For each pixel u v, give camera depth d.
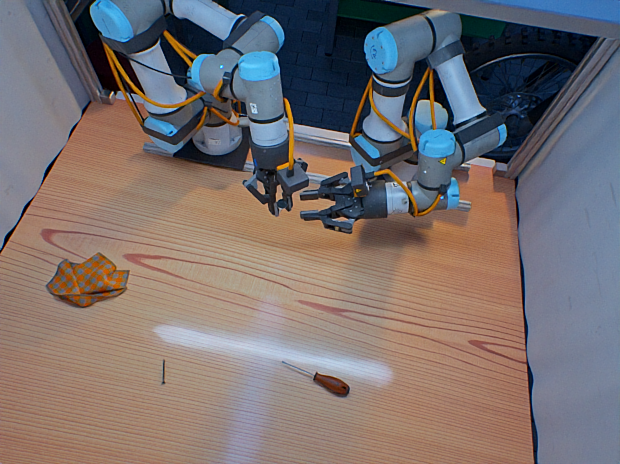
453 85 0.827
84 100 1.214
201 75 0.747
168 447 0.838
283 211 1.111
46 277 0.980
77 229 1.042
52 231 1.034
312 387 0.910
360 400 0.905
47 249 1.012
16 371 0.882
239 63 0.692
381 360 0.948
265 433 0.862
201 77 0.749
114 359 0.907
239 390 0.896
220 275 1.014
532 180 1.114
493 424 0.904
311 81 2.443
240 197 1.121
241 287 1.004
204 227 1.071
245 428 0.863
